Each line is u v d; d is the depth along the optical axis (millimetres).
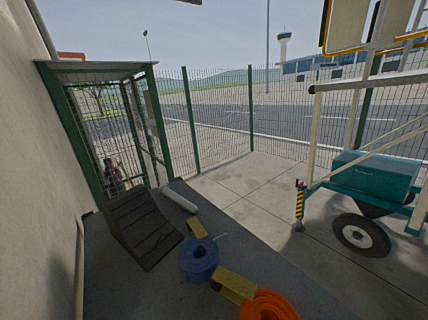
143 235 461
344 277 1546
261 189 2937
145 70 1336
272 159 4025
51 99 1066
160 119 1483
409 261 1644
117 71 1231
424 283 1484
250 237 467
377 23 1220
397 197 1625
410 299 1392
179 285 371
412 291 1438
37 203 368
